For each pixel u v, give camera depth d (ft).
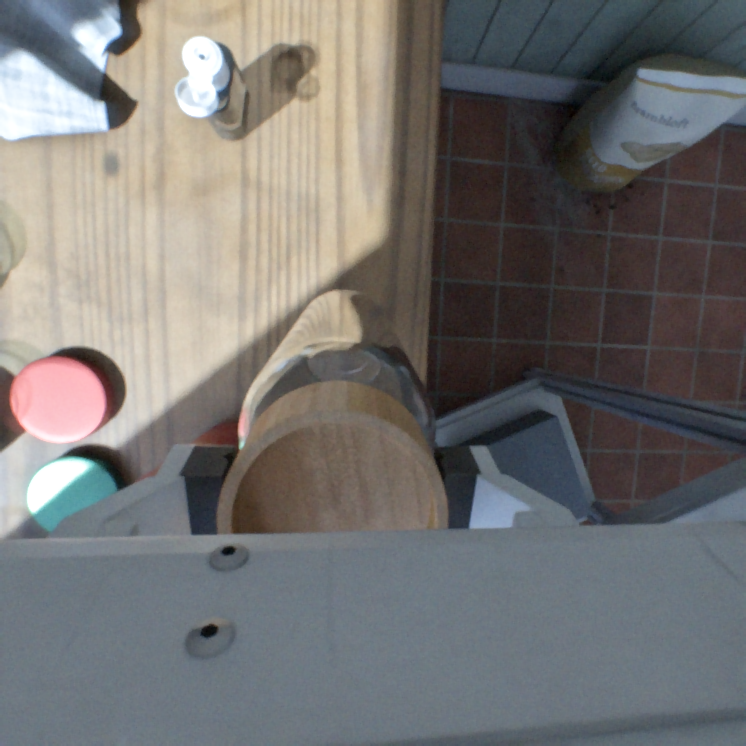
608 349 4.618
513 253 4.366
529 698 0.205
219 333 1.310
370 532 0.293
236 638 0.218
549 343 4.526
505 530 0.305
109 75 1.195
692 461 4.907
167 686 0.196
